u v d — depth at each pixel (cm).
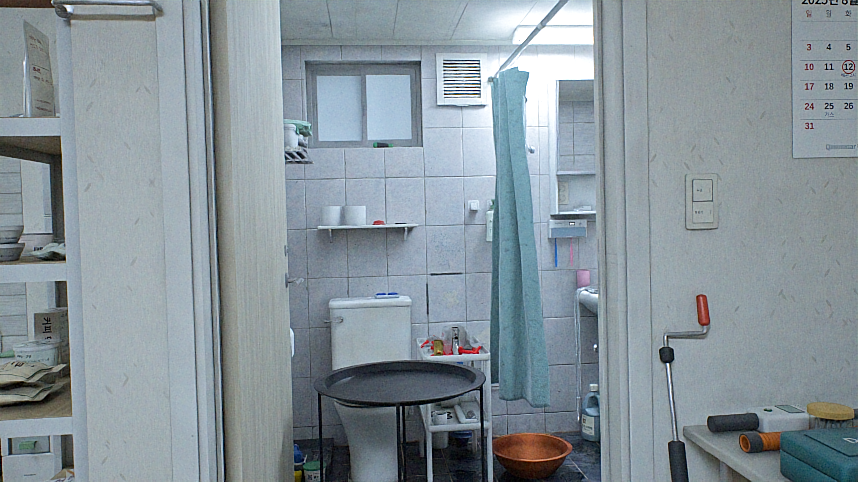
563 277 360.6
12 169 329.3
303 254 345.5
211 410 138.6
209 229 140.8
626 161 142.1
